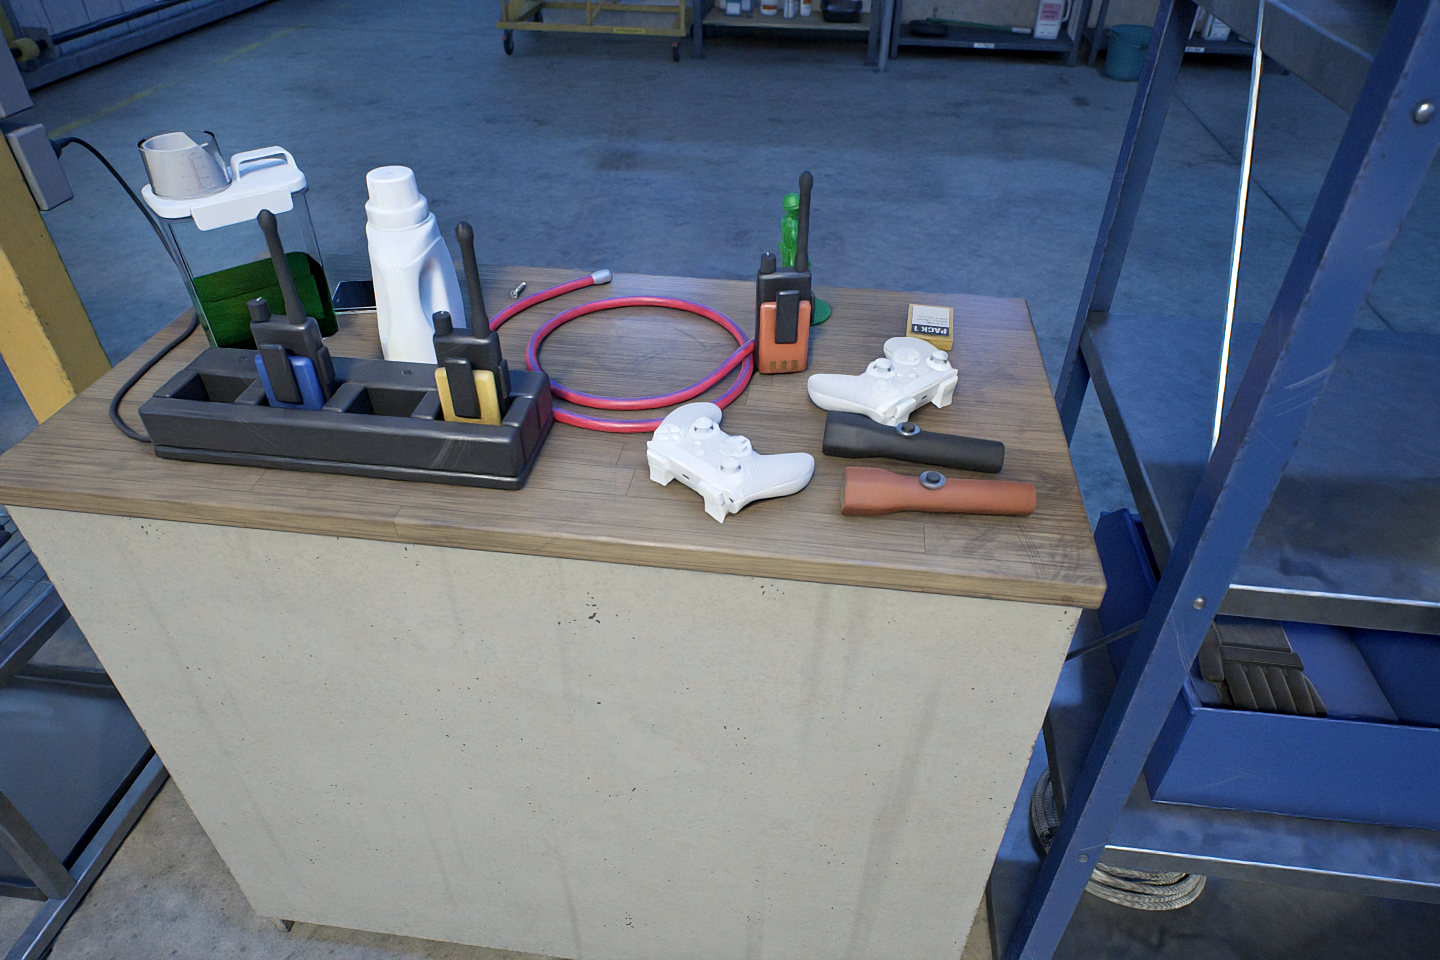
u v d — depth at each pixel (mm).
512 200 3876
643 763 1014
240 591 921
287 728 1060
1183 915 1353
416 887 1258
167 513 851
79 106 4868
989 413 964
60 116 4727
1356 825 1031
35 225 1006
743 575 808
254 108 4871
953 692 879
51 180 1013
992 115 4908
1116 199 1034
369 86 5227
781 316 965
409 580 880
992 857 1039
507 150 4380
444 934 1335
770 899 1158
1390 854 1003
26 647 1320
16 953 1368
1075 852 1013
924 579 782
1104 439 2528
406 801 1125
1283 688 1125
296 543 868
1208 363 1051
